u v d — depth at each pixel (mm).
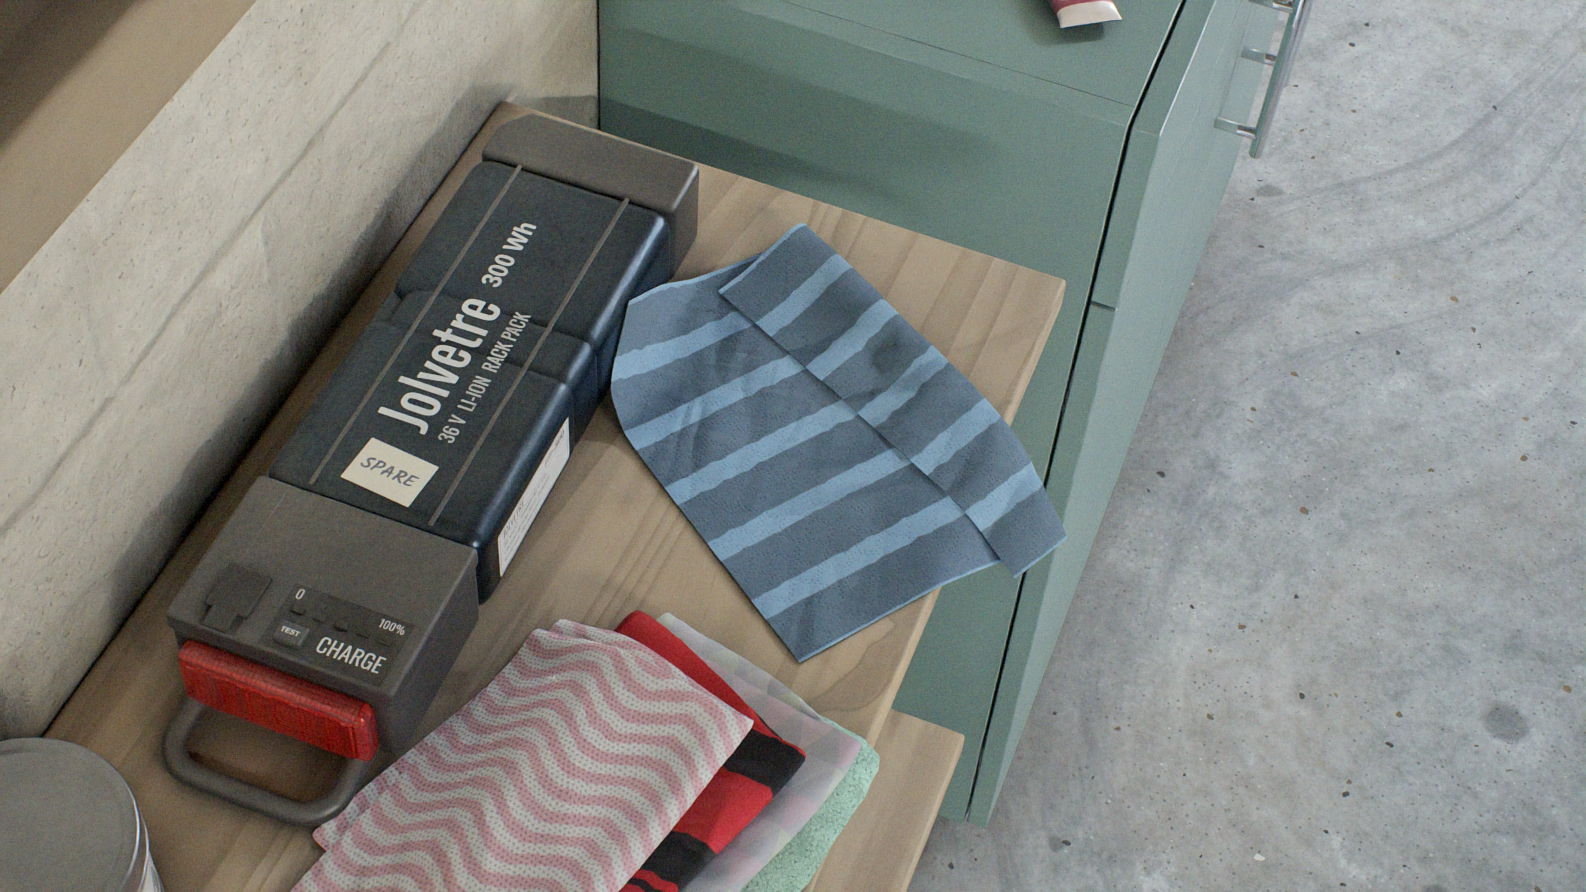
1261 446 2273
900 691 1767
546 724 957
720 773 946
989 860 1946
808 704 1001
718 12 1319
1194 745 2036
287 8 971
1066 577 1815
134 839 860
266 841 940
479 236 1099
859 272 1177
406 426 1019
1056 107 1274
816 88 1333
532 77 1288
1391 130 2599
